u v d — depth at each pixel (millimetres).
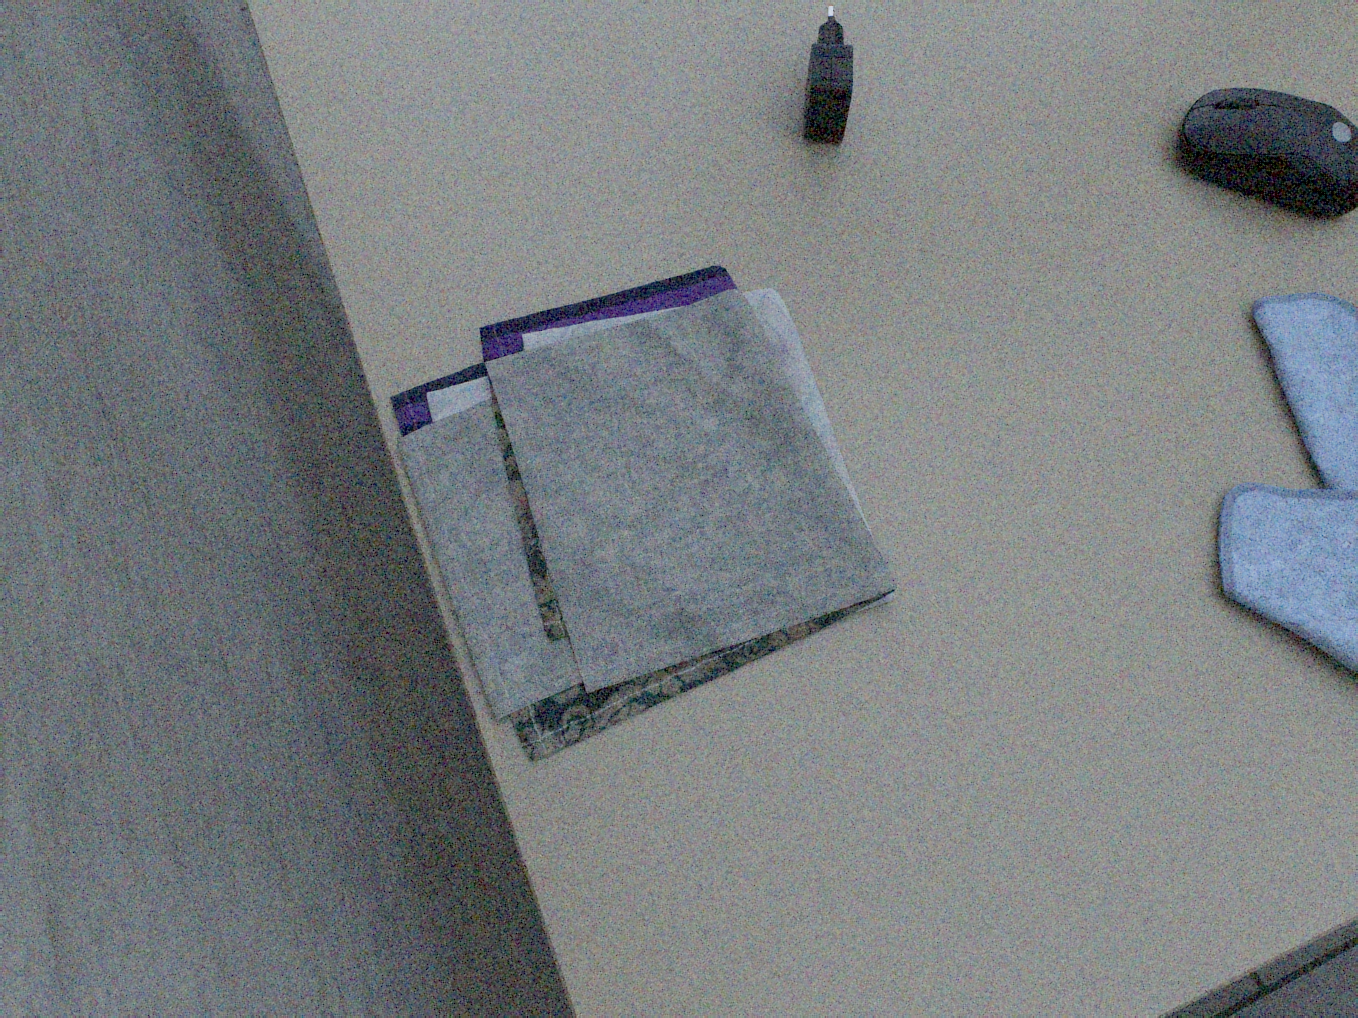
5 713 187
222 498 395
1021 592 419
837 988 354
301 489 567
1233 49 564
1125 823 377
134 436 321
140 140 508
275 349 672
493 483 437
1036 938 360
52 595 223
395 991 358
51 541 233
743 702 400
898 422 457
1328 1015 1054
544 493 429
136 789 226
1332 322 470
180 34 828
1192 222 508
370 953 347
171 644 282
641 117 545
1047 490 441
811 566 415
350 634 540
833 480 424
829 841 376
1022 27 574
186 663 287
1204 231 505
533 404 449
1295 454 447
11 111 327
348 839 378
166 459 344
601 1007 352
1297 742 390
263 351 623
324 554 558
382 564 772
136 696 245
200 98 794
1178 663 405
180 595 305
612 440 440
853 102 548
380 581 727
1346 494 425
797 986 354
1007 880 369
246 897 262
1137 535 430
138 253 416
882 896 367
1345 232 503
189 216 557
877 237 505
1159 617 414
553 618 408
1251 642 408
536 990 669
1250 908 364
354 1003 311
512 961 624
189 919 226
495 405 452
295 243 1094
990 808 381
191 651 295
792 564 415
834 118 515
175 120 636
